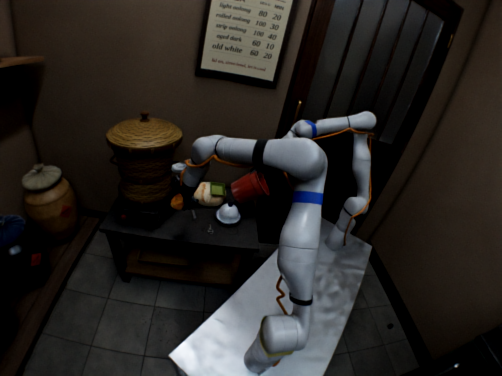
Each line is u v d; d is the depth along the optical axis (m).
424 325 1.110
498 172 0.832
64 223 1.122
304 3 0.856
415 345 1.122
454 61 1.005
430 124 1.260
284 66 1.036
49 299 0.887
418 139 1.324
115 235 0.979
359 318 1.324
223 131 1.218
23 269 0.770
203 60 0.972
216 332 0.672
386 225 1.698
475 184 0.967
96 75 0.951
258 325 0.725
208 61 0.977
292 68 1.043
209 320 0.703
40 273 0.882
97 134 1.140
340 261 1.076
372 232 1.840
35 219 0.982
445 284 1.051
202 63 0.980
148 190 0.942
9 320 0.629
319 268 1.013
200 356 0.590
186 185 0.746
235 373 0.566
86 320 0.934
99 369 0.762
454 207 1.095
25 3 0.656
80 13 0.756
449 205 1.133
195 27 0.891
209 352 0.608
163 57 0.956
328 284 0.940
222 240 1.044
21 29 0.721
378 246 1.750
